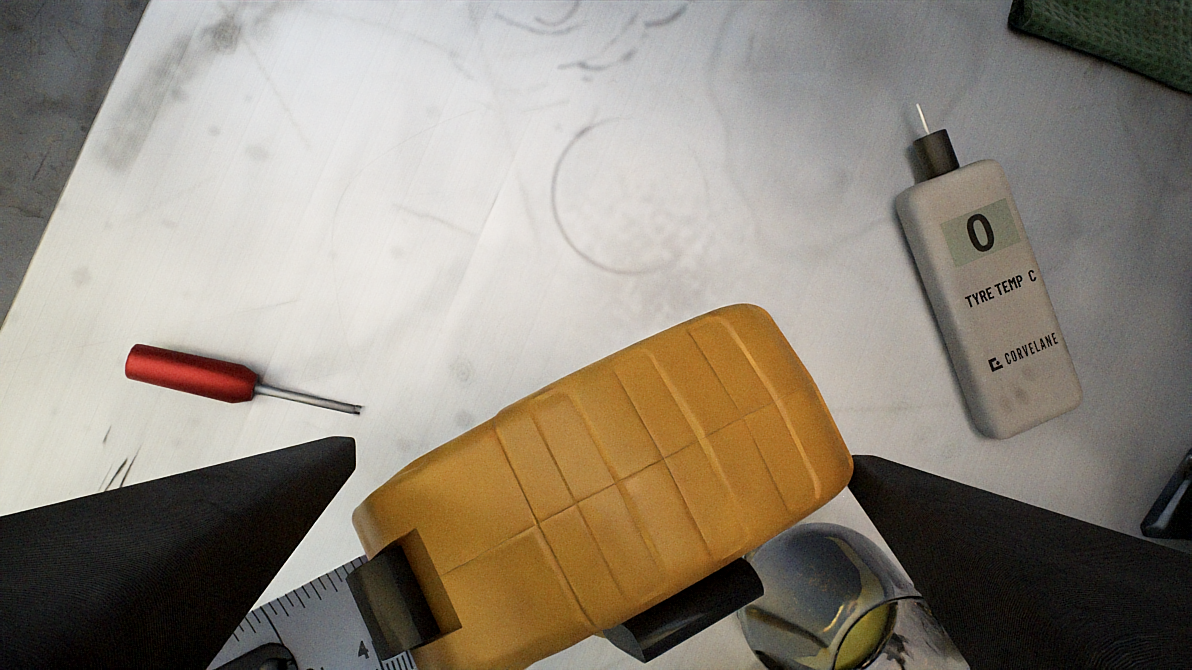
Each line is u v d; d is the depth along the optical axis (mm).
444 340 383
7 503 360
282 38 375
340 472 122
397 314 381
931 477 114
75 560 71
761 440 108
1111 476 423
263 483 100
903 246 409
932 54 412
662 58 395
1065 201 420
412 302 381
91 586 66
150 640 70
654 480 103
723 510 104
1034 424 393
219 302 371
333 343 377
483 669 103
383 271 380
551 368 389
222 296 372
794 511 108
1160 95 427
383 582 111
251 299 373
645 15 395
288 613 152
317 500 112
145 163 368
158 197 368
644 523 101
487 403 385
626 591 101
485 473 104
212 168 371
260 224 374
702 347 111
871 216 407
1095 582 74
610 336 392
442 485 105
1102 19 417
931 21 412
